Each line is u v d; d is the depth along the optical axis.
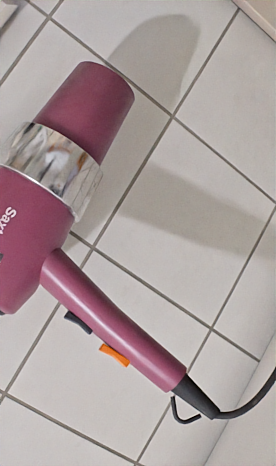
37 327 0.527
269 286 0.631
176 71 0.587
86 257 0.548
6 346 0.516
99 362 0.551
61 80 0.538
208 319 0.599
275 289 0.634
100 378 0.551
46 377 0.530
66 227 0.445
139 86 0.570
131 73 0.567
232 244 0.612
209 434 0.600
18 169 0.422
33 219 0.419
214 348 0.602
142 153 0.571
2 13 0.499
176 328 0.584
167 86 0.582
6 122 0.517
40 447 0.527
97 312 0.433
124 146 0.563
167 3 0.583
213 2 0.606
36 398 0.526
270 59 0.635
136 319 0.567
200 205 0.596
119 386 0.559
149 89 0.574
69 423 0.538
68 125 0.441
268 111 0.633
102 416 0.552
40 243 0.425
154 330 0.574
